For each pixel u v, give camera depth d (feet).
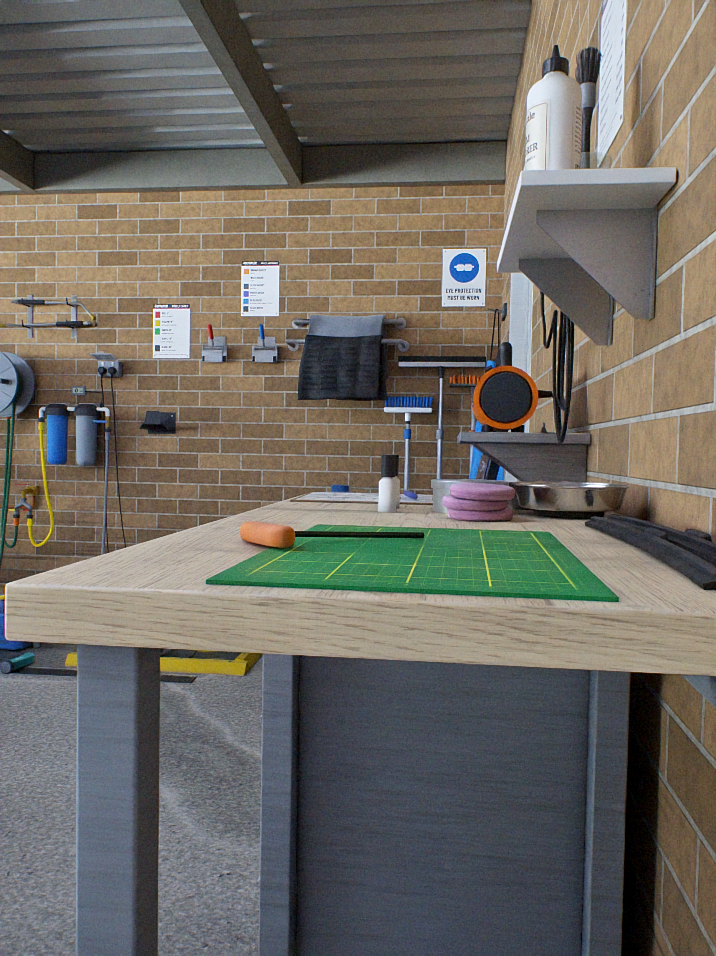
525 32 9.782
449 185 13.402
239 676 10.932
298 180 13.291
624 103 3.973
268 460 13.990
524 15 9.325
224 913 5.370
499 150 13.048
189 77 11.048
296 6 9.224
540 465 4.830
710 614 1.353
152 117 12.417
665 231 3.149
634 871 3.408
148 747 1.617
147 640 1.476
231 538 2.310
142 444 14.259
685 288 2.861
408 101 11.811
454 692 3.214
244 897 5.566
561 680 3.160
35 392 14.467
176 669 11.109
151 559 1.854
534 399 4.787
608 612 1.373
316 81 11.098
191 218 13.988
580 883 3.182
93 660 1.560
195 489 14.173
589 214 3.329
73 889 5.626
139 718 1.565
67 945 4.997
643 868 3.259
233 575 1.589
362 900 3.294
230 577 1.564
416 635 1.414
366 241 13.632
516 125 11.031
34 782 7.391
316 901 3.318
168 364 14.143
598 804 3.038
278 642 1.446
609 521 2.694
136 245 14.129
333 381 13.033
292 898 3.256
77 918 1.587
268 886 3.211
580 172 3.018
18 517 14.156
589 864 3.068
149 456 14.252
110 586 1.491
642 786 3.306
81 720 1.568
